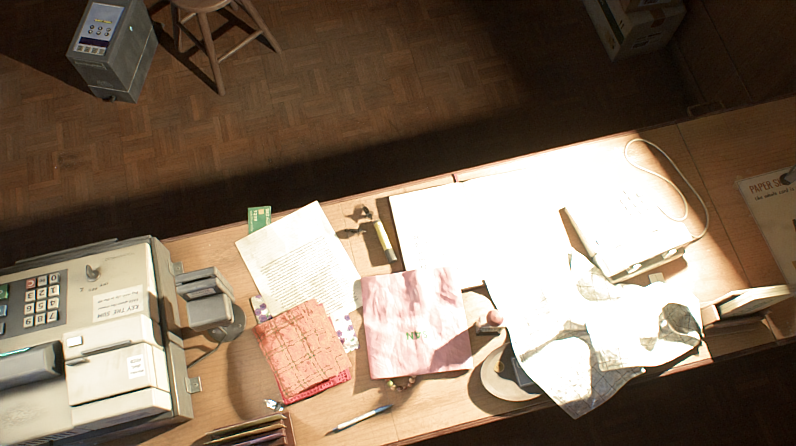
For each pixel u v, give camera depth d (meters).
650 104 2.760
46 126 2.722
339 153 2.680
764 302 1.337
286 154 2.678
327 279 1.521
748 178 1.612
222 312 1.313
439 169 2.655
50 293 1.352
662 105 2.758
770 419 2.320
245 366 1.454
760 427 2.311
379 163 2.664
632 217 1.530
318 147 2.689
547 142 2.698
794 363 2.388
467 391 1.435
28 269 1.422
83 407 1.219
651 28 2.661
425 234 1.543
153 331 1.315
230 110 2.749
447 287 1.488
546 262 1.511
